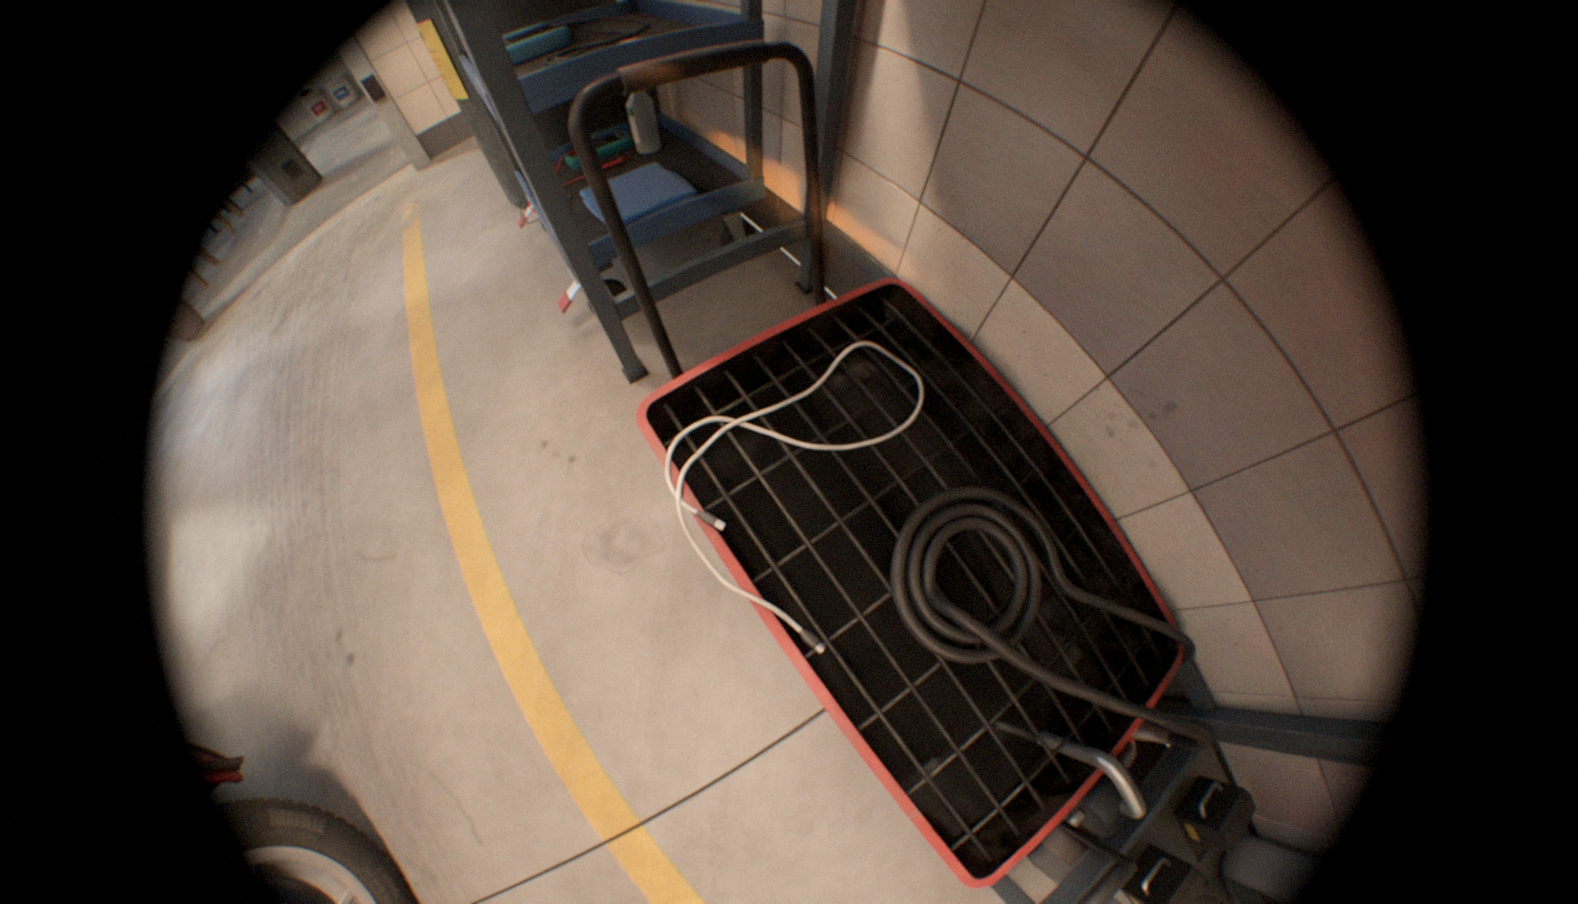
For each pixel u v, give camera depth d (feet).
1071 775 1.325
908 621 1.431
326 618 1.947
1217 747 1.526
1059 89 0.803
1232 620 1.259
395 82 2.602
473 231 3.163
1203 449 1.135
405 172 3.831
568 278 2.891
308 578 2.015
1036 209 1.214
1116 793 1.196
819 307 1.833
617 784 1.855
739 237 2.776
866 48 1.198
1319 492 0.744
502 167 2.662
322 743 1.664
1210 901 1.132
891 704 1.408
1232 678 1.333
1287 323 0.652
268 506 2.151
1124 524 1.705
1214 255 0.755
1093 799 1.224
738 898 1.682
